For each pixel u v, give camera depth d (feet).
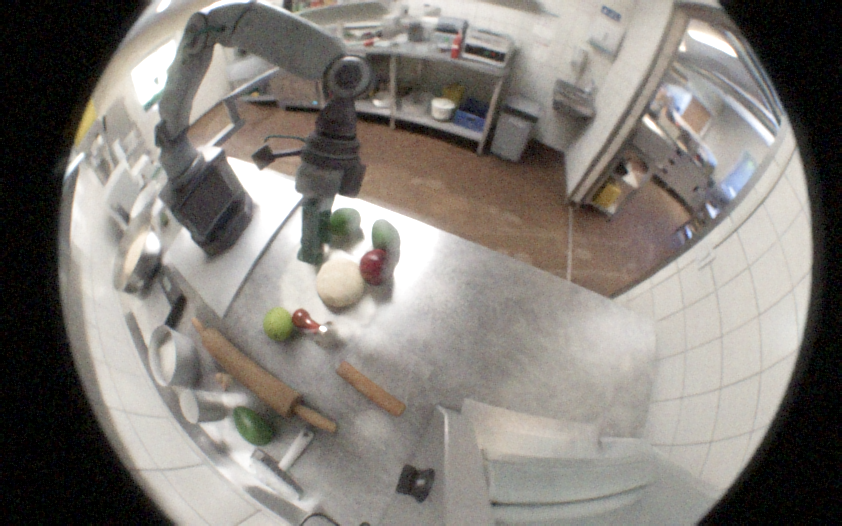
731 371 0.556
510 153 7.003
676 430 0.854
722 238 1.081
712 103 6.037
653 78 2.524
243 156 6.413
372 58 5.480
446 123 6.920
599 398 1.335
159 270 1.331
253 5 0.285
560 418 1.265
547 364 1.475
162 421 0.462
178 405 0.758
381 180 6.198
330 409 1.185
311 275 1.622
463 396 1.333
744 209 0.753
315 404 1.182
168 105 0.483
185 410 0.646
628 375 1.426
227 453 0.782
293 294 1.529
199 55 0.360
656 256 6.217
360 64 0.549
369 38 5.911
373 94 7.401
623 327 1.660
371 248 1.793
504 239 5.654
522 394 1.358
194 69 0.396
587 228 6.266
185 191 1.007
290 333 1.332
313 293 1.557
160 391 0.664
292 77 6.241
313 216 0.761
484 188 6.466
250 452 0.864
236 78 6.694
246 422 0.854
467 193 6.282
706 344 1.015
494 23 4.848
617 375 1.431
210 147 1.235
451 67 6.726
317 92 6.724
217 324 1.286
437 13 4.396
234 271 1.484
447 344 1.500
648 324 1.690
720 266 1.085
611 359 1.505
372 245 1.807
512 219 6.011
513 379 1.410
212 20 0.233
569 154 7.275
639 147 4.137
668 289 1.862
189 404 0.685
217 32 0.287
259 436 0.846
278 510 0.562
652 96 2.869
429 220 5.681
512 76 6.260
